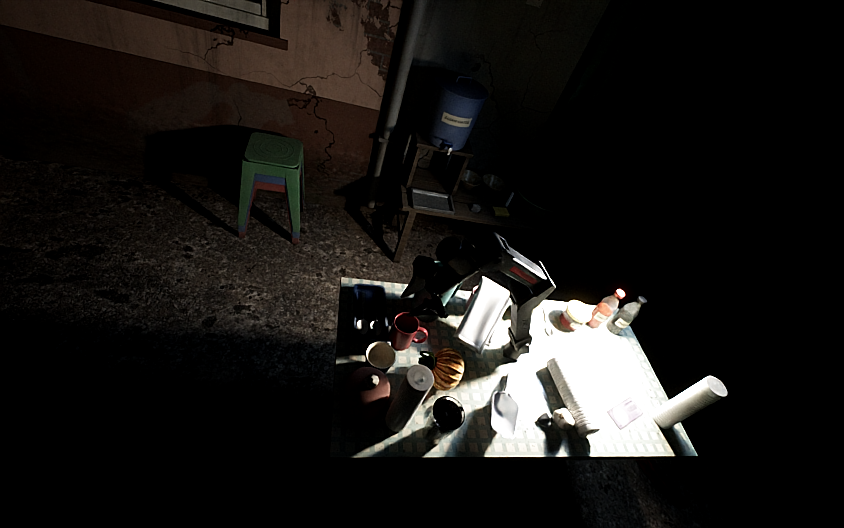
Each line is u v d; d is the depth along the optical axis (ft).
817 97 8.414
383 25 6.478
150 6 5.985
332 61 6.804
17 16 5.942
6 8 5.860
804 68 7.963
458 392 4.054
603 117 8.279
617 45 7.314
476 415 3.937
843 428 6.709
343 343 4.068
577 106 8.059
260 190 8.535
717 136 8.896
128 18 6.088
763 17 7.148
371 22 6.431
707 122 8.658
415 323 4.176
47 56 6.345
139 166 7.870
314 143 7.860
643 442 4.264
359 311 4.378
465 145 7.425
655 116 8.371
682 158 9.255
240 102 7.148
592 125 8.436
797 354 7.465
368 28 6.490
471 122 6.834
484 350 4.505
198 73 6.733
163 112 7.151
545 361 4.643
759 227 11.248
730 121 8.647
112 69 6.567
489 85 7.356
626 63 7.573
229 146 7.740
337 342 4.057
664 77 7.779
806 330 7.377
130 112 7.097
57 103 6.873
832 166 9.834
